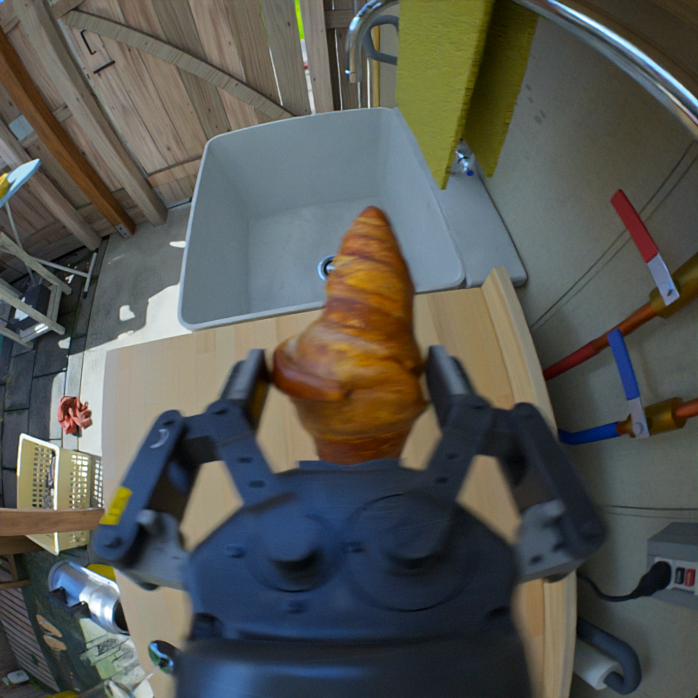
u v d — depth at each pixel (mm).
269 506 68
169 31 768
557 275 406
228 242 747
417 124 257
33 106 690
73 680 682
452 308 421
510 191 476
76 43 599
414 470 86
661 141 160
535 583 290
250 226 932
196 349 420
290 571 59
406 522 64
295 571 60
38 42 427
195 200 579
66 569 825
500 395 377
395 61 649
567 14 59
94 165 1269
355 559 64
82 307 1571
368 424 131
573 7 54
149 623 285
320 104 1221
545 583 284
